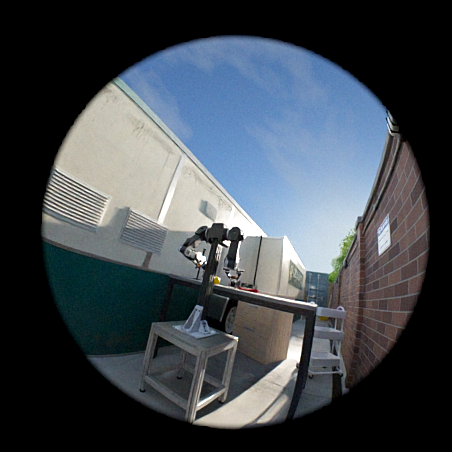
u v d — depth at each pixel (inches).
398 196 32.17
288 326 86.05
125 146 51.44
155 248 63.41
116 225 50.69
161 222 65.56
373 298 48.19
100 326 45.52
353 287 89.57
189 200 78.41
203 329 41.63
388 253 38.30
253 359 75.82
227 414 35.15
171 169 68.73
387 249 39.23
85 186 41.88
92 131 41.87
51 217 34.82
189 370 46.71
